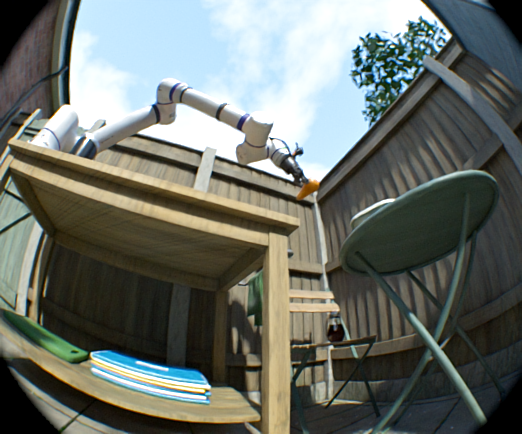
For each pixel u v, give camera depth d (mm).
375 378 846
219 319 1000
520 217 370
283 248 638
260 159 994
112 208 476
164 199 549
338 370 1125
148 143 1503
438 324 293
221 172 1629
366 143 1512
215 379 807
